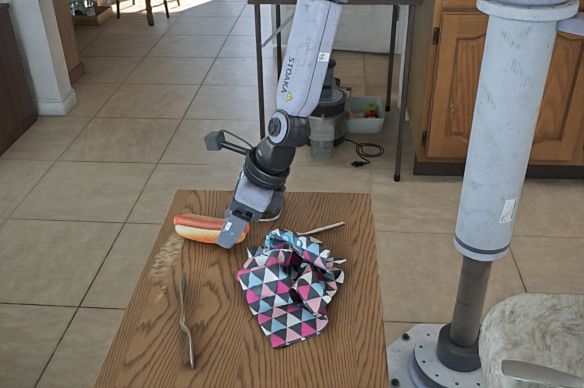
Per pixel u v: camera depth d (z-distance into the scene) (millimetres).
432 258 2014
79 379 1601
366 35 3701
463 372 1457
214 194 1123
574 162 2307
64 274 1978
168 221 1050
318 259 855
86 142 2796
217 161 2615
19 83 2835
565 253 2022
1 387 1582
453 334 1450
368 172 2509
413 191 2375
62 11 3272
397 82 3352
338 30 3739
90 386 1581
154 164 2603
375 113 2866
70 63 3390
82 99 3234
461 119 2234
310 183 2443
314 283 829
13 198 2388
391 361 1575
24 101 2885
